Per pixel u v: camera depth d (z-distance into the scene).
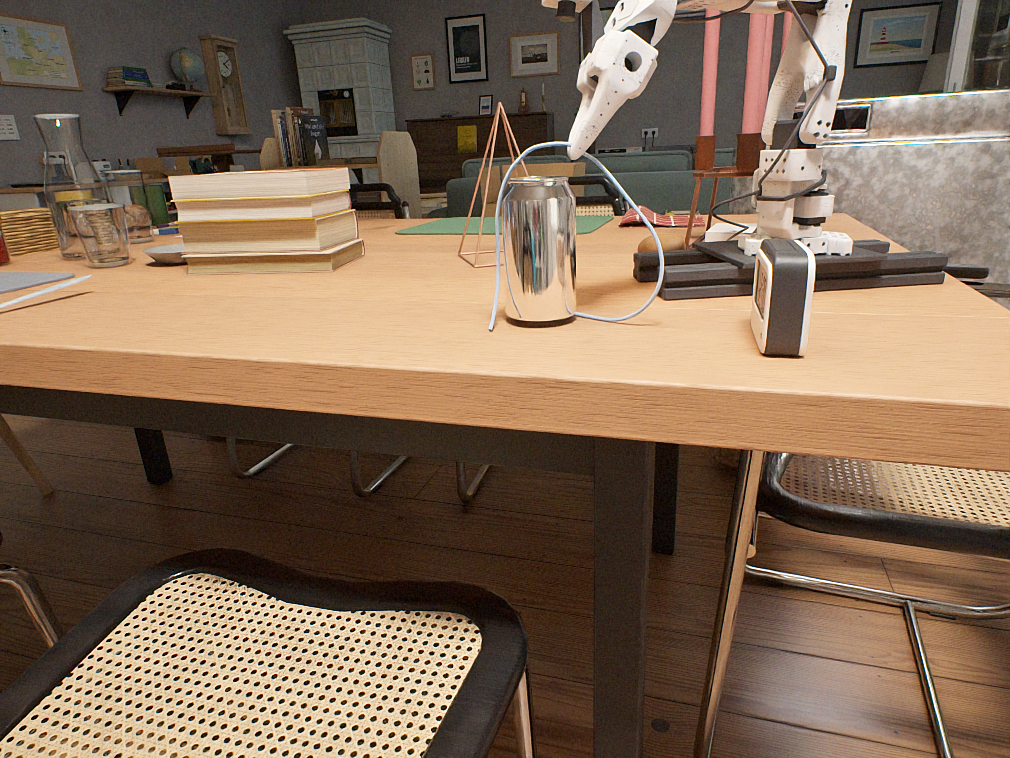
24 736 0.542
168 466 1.929
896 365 0.441
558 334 0.549
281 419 0.699
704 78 0.907
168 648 0.632
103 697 0.579
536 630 1.272
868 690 1.101
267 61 6.361
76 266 1.048
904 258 0.652
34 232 1.221
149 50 5.049
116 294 0.806
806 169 0.597
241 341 0.572
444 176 6.315
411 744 0.516
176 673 0.602
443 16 6.415
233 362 0.531
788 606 1.306
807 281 0.442
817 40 0.569
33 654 1.269
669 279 0.639
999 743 0.996
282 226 0.887
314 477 1.918
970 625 1.234
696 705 1.087
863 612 1.280
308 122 3.202
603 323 0.577
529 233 0.541
